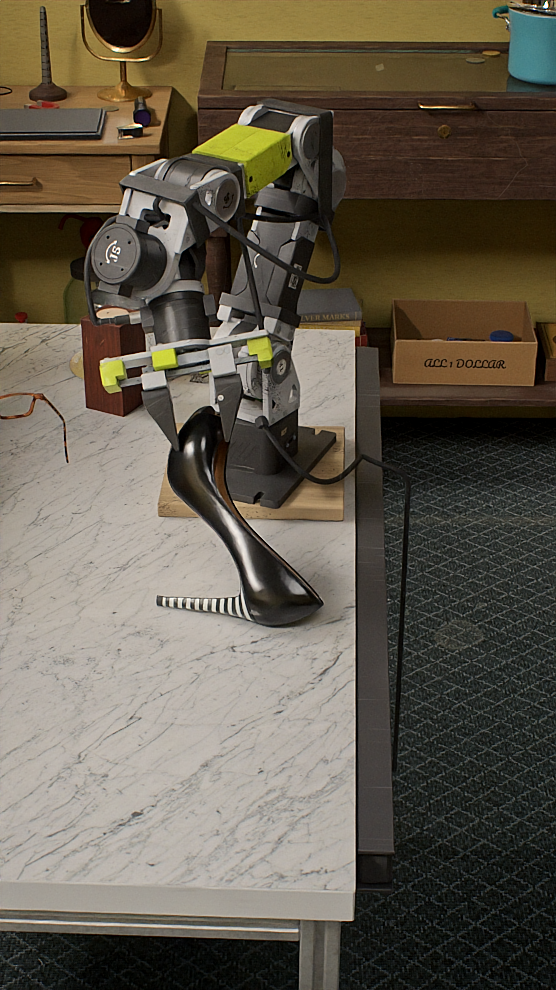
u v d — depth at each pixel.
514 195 3.150
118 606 1.574
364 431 1.922
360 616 1.566
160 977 2.297
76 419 1.941
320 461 1.809
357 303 3.485
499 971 2.309
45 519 1.725
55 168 3.175
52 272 3.746
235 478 1.753
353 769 1.352
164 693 1.447
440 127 3.085
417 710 2.863
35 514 1.735
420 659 3.003
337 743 1.384
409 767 2.721
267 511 1.721
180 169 1.550
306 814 1.301
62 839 1.273
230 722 1.409
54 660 1.492
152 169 1.561
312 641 1.522
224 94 3.068
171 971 2.307
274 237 1.705
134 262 1.485
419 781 2.688
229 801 1.315
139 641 1.520
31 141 3.147
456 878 2.480
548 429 3.858
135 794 1.323
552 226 3.691
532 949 2.348
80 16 3.469
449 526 3.444
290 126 1.642
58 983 2.286
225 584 1.611
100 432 1.910
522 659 3.004
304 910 1.234
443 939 2.365
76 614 1.561
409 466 3.687
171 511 1.726
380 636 1.535
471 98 3.060
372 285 3.760
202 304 1.557
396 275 3.748
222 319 1.724
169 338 1.539
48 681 1.463
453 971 2.309
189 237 1.518
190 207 1.496
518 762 2.733
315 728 1.402
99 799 1.317
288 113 1.676
